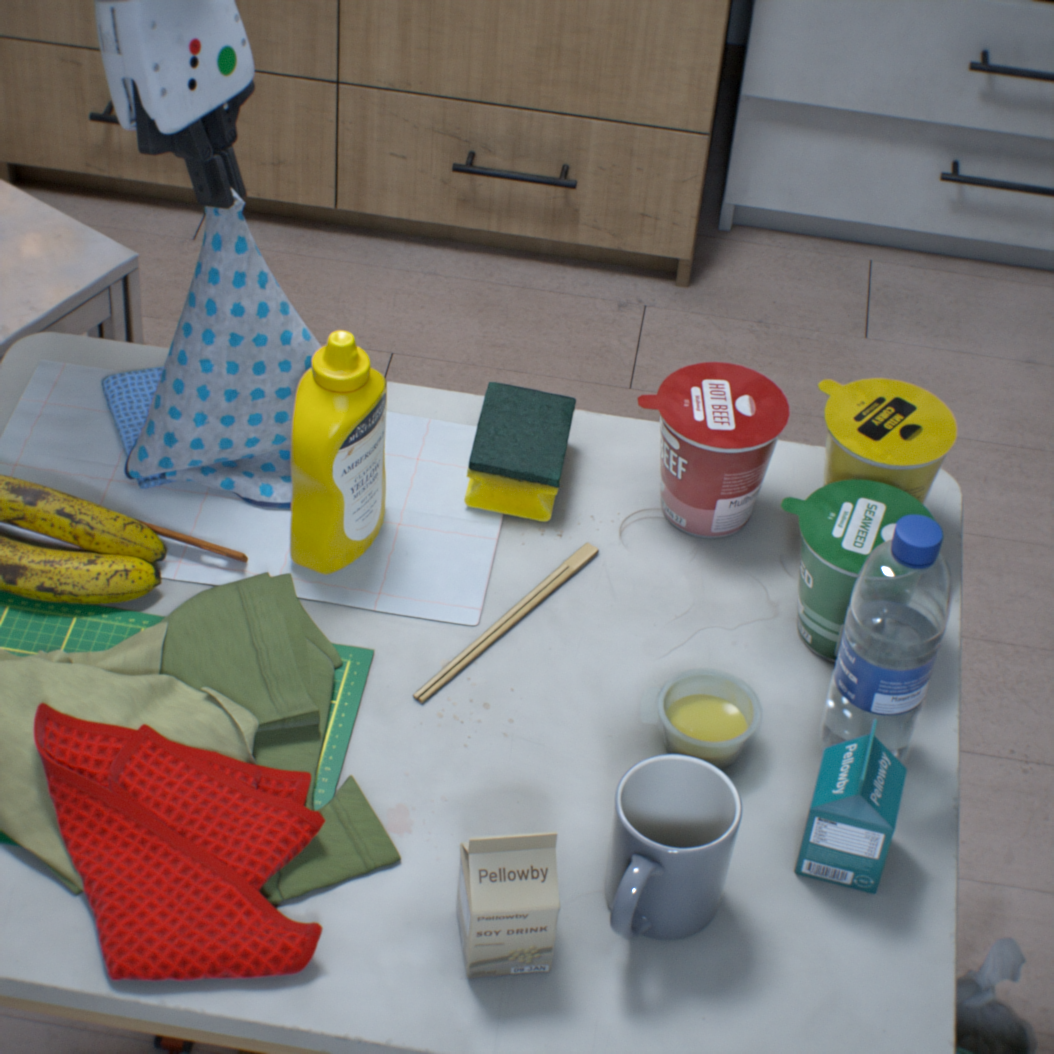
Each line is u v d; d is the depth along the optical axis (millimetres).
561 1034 1367
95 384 1786
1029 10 2851
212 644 1556
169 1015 1371
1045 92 2927
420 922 1422
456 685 1574
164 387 1661
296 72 2961
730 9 3174
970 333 3088
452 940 1414
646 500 1727
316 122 3010
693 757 1412
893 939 1435
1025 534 2794
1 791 1447
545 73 2902
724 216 3213
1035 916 2356
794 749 1549
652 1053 1361
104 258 2119
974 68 2871
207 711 1501
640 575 1666
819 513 1572
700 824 1442
